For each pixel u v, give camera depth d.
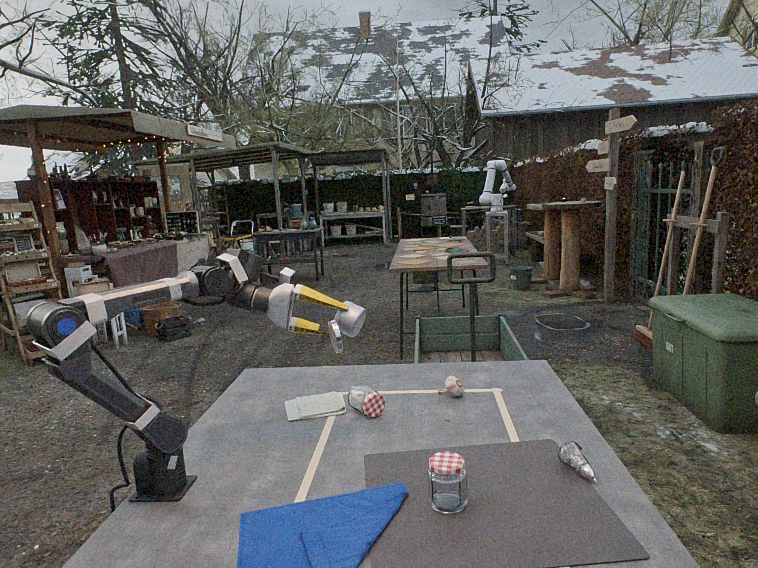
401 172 12.496
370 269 8.481
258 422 1.275
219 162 11.274
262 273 1.138
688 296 3.175
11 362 4.538
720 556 1.819
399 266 3.738
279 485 0.997
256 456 1.112
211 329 5.252
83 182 5.741
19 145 5.715
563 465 1.006
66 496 2.416
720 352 2.555
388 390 1.427
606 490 0.925
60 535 2.137
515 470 0.998
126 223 6.499
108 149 7.304
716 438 2.600
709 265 3.937
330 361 4.068
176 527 0.891
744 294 3.607
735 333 2.510
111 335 5.203
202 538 0.858
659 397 3.084
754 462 2.376
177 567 0.795
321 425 1.239
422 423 1.219
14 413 3.402
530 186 10.353
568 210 5.672
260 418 1.297
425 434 1.165
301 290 1.057
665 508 2.086
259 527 0.875
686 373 2.899
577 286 5.821
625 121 4.783
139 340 4.999
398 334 4.696
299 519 0.889
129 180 6.570
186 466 1.089
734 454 2.449
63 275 5.098
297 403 1.360
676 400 3.046
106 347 4.826
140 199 6.811
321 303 1.061
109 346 4.849
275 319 1.091
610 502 0.891
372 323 5.125
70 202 5.403
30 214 5.024
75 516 2.259
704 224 3.417
